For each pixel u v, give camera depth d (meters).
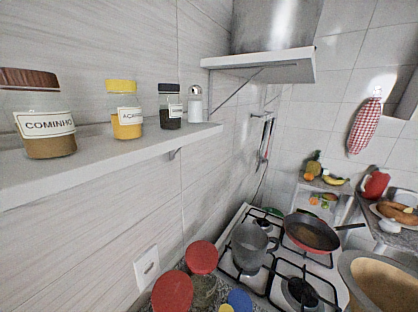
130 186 0.362
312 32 0.423
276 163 1.869
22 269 0.239
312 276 0.686
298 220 0.916
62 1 0.214
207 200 0.716
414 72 1.152
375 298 0.265
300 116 1.607
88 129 0.268
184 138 0.284
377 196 1.349
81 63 0.242
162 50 0.355
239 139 0.887
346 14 1.265
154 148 0.232
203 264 0.484
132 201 0.376
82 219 0.291
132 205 0.378
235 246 0.658
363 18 1.227
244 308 0.460
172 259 0.581
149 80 0.344
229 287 0.599
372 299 0.267
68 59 0.229
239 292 0.496
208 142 0.612
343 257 0.261
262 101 1.105
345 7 1.259
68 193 0.264
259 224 0.921
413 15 1.107
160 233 0.489
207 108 0.556
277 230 0.913
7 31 0.184
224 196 0.888
